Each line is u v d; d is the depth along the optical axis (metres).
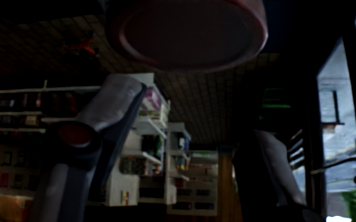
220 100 3.795
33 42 2.453
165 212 7.183
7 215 7.847
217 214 6.963
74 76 3.193
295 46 2.355
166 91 3.557
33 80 3.339
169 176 4.754
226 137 6.031
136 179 3.587
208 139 6.300
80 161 0.053
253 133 0.095
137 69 2.968
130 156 2.953
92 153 0.055
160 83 3.314
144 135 3.522
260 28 0.194
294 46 2.356
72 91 3.181
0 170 3.502
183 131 4.958
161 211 7.206
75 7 0.299
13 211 7.852
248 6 0.174
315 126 2.313
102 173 0.066
